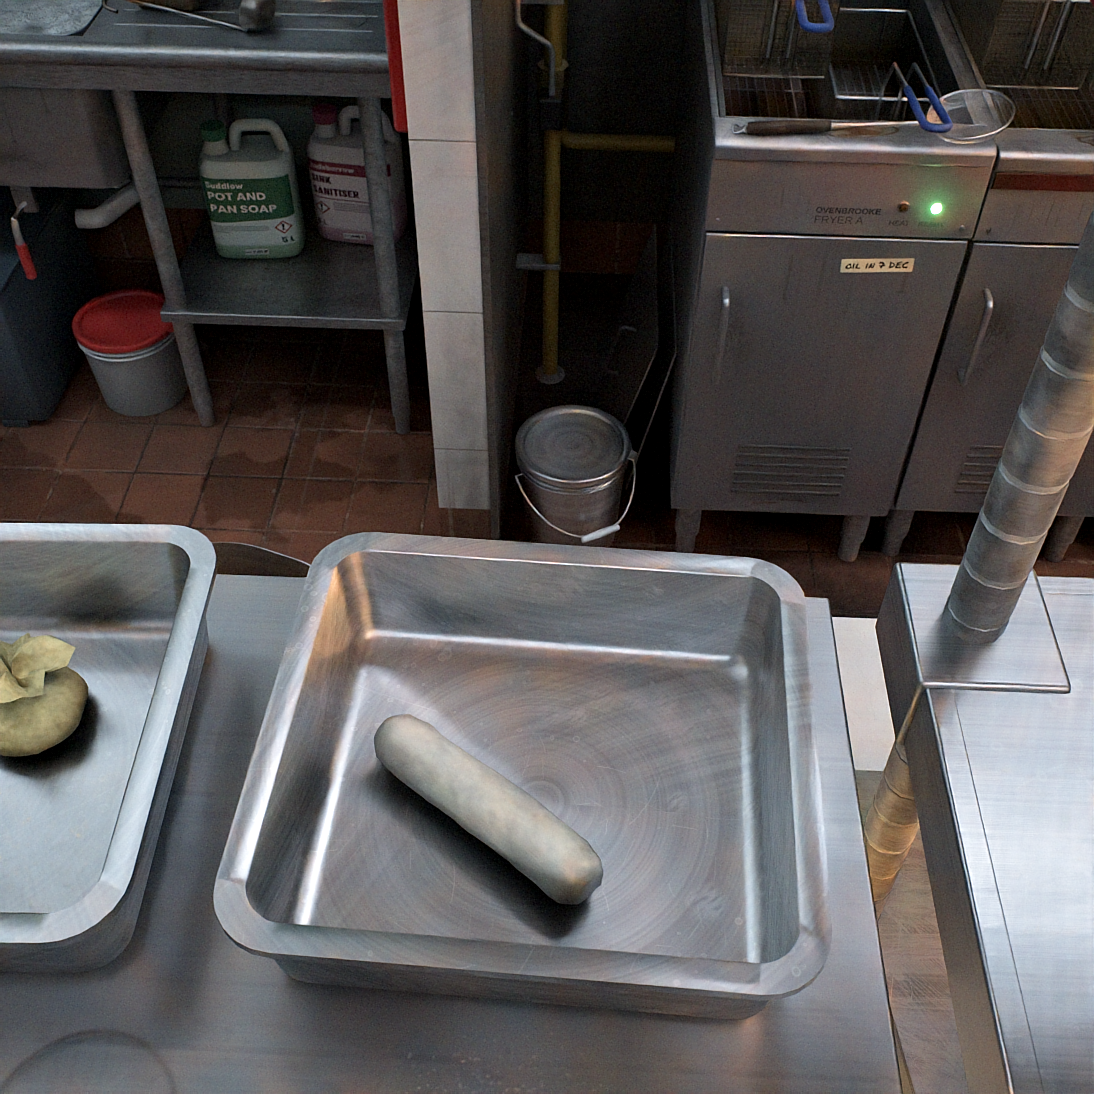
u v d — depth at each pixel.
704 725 0.474
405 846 0.437
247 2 2.030
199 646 0.480
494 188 1.953
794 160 1.758
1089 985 0.399
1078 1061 0.382
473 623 0.495
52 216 2.638
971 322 1.976
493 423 2.147
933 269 1.884
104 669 0.490
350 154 2.474
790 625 0.449
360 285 2.522
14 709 0.456
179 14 2.105
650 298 2.478
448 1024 0.396
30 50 2.018
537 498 2.305
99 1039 0.391
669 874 0.430
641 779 0.457
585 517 2.312
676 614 0.482
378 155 2.194
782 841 0.403
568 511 2.295
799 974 0.357
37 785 0.453
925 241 1.849
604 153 2.872
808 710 0.422
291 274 2.547
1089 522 2.511
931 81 1.993
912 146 1.741
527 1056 0.389
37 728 0.454
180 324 2.483
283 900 0.410
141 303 2.673
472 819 0.425
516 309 2.671
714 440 2.157
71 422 2.696
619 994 0.382
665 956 0.360
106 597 0.494
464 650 0.498
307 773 0.434
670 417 2.419
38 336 2.593
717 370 1.993
